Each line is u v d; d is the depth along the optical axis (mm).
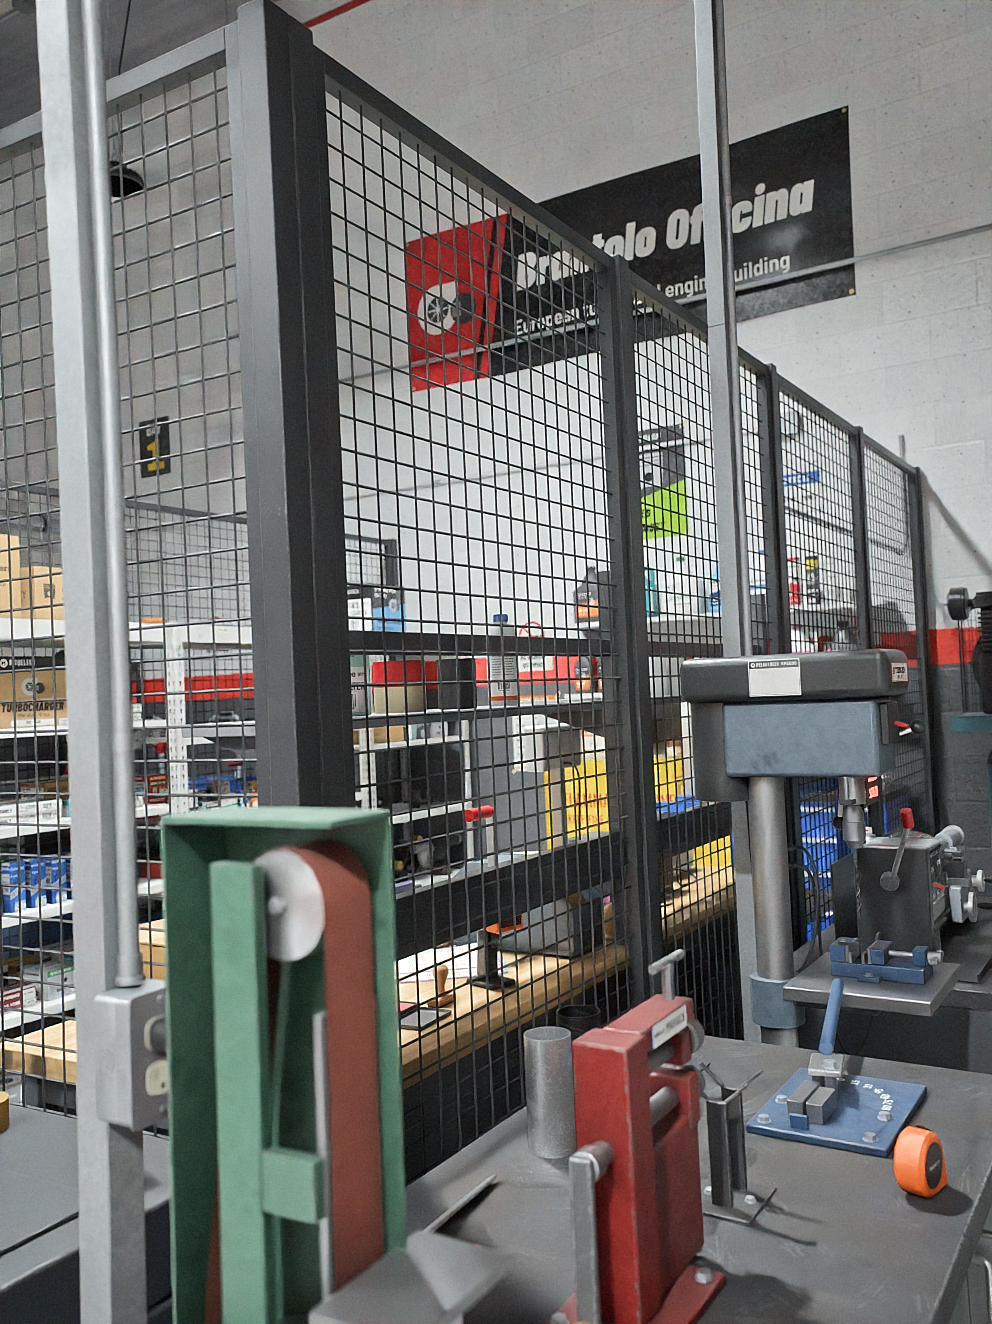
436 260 6671
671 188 5911
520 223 6378
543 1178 1429
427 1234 820
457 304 1957
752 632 3537
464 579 6578
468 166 1989
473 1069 1878
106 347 1054
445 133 6651
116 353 1060
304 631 1540
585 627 5931
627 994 2389
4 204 8771
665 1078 1221
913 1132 1352
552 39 6282
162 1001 1027
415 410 6762
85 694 1049
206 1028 861
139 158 1708
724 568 2568
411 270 6766
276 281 1533
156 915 4997
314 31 7167
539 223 2215
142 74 1679
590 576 5938
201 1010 858
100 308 1056
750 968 2536
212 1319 825
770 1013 2230
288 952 780
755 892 2271
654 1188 1104
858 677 2100
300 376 1562
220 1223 822
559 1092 1493
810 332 5532
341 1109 769
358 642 1815
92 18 1063
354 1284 756
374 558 6667
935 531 5229
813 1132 1510
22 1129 1578
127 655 1050
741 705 2244
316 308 1599
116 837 1047
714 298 2582
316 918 767
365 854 817
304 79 1606
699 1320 1104
